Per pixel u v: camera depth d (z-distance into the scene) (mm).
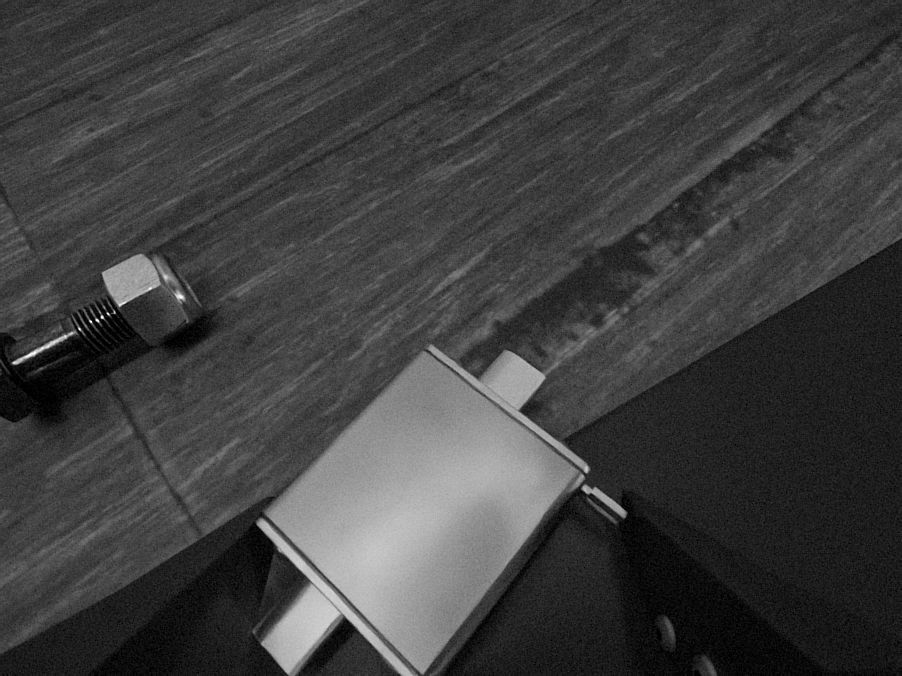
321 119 201
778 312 158
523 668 119
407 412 115
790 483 135
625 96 203
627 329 158
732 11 226
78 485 141
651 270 168
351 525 105
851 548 128
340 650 121
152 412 150
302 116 202
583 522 132
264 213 181
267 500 117
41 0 240
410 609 98
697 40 217
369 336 159
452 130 197
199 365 156
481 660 119
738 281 165
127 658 73
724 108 199
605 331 158
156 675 79
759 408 145
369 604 99
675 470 138
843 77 206
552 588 126
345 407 149
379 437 113
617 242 173
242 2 236
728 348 153
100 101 209
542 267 169
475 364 154
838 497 134
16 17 235
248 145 196
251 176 189
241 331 161
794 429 142
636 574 112
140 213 182
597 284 166
